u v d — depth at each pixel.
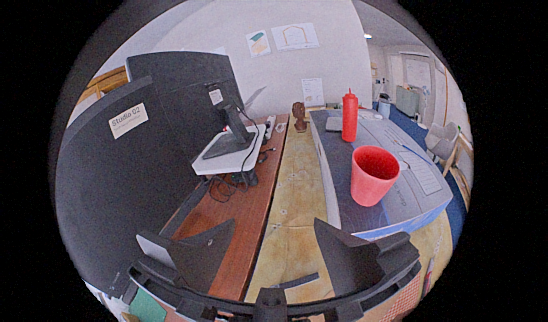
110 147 0.107
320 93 1.154
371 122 0.475
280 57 1.021
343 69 0.911
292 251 0.299
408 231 0.164
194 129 0.378
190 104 0.355
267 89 1.281
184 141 0.347
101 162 0.093
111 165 0.111
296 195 0.453
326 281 0.202
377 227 0.165
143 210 0.166
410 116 1.975
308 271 0.240
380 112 0.558
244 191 0.487
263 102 1.389
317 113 0.688
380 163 0.209
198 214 0.471
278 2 0.571
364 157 0.231
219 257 0.081
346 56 0.807
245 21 0.793
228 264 0.293
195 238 0.071
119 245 0.102
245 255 0.310
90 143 0.071
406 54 0.993
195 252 0.058
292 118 1.071
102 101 0.075
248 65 1.143
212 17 0.758
